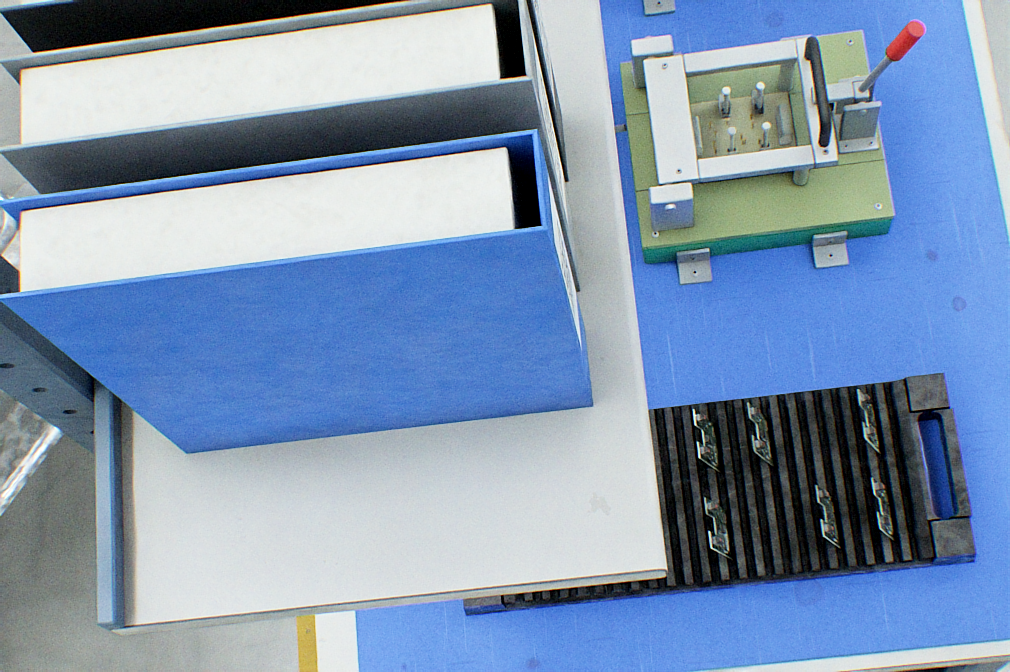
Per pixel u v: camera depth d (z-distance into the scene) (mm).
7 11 827
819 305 1644
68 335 834
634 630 1572
